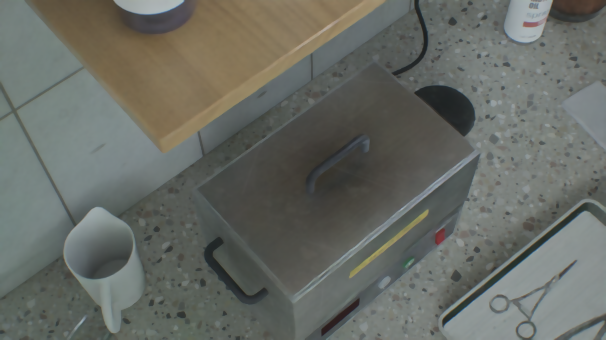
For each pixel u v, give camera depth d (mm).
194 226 1143
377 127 964
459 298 1083
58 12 735
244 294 915
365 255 914
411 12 1330
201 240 1132
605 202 1151
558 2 1275
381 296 1087
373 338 1058
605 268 1097
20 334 1069
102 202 1103
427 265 1108
